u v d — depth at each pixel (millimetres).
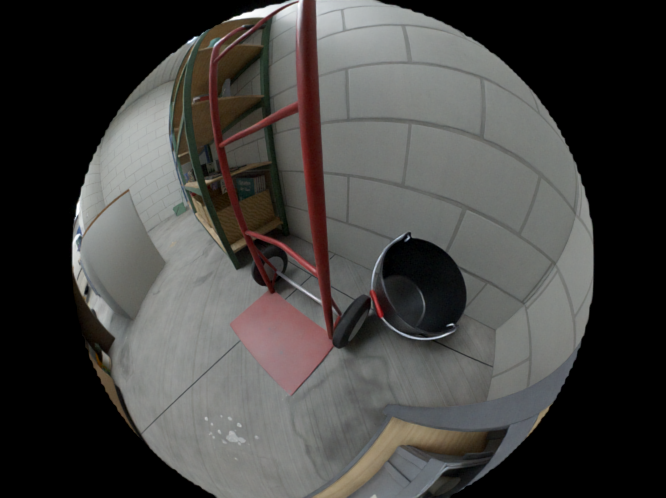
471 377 335
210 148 1197
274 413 323
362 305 426
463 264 455
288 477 133
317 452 228
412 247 539
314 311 630
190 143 339
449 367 395
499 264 347
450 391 325
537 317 192
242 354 472
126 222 417
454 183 344
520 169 162
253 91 481
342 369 450
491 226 321
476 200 322
